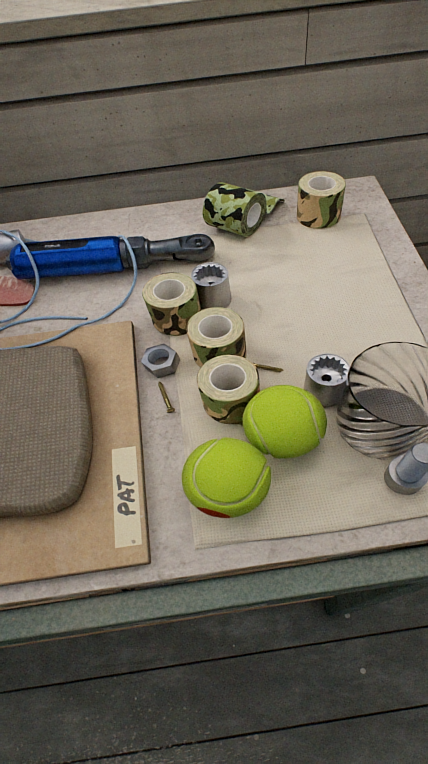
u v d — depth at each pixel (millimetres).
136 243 541
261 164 710
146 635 1087
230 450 364
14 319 537
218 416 434
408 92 644
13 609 389
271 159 705
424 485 404
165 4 521
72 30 529
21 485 392
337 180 561
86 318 529
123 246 539
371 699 998
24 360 463
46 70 561
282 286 540
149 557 380
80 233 612
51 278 570
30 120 609
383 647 1048
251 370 419
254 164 708
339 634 1067
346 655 1044
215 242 585
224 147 678
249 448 373
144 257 543
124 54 557
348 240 574
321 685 1016
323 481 411
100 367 480
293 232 587
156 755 966
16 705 1026
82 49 547
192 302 476
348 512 395
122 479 413
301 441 380
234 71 590
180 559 385
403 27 573
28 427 422
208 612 394
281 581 389
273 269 555
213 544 389
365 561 394
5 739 994
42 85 574
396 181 772
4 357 466
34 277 553
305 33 564
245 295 536
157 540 394
